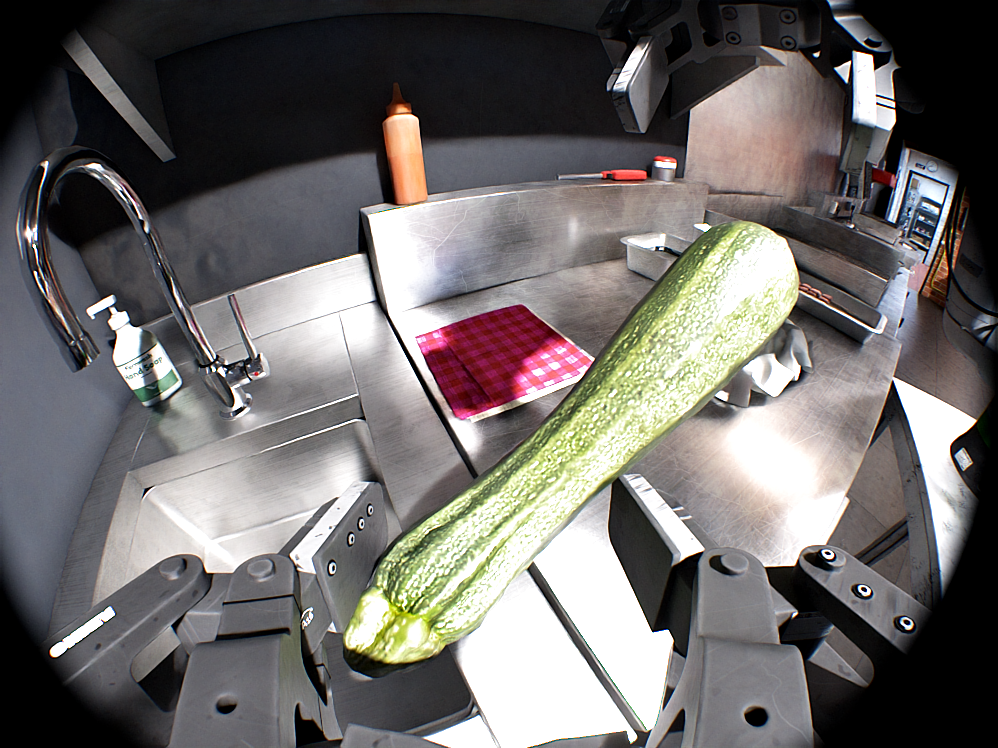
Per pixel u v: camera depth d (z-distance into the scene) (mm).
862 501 883
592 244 695
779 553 198
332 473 471
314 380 449
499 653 183
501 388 396
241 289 514
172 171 374
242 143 407
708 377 72
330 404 408
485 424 363
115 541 242
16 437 182
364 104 457
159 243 266
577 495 76
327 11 325
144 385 400
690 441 313
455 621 64
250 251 505
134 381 387
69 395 291
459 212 538
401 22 396
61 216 294
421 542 73
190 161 381
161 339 477
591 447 75
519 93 543
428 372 445
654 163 712
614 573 221
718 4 68
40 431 223
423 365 458
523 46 489
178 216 414
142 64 234
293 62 371
